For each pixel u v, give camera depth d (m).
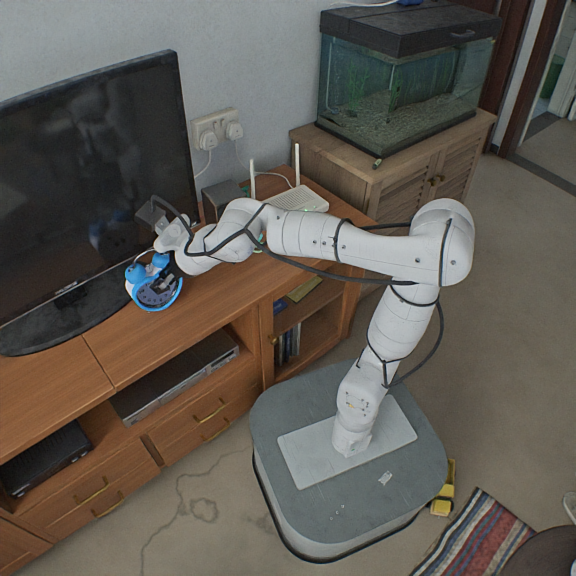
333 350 1.674
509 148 2.707
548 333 1.746
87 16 0.830
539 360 1.650
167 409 1.087
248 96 1.268
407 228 1.671
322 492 1.019
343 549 1.066
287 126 1.454
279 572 1.131
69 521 1.044
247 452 1.384
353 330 1.743
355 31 1.131
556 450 1.383
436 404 1.517
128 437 1.028
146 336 0.940
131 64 0.733
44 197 0.764
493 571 1.117
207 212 1.097
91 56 0.891
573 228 2.265
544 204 2.412
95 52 0.891
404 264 0.562
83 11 0.817
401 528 1.199
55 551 1.125
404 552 1.171
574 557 0.703
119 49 0.925
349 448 1.024
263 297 1.038
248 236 0.651
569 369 1.619
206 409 1.197
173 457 1.232
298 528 0.958
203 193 1.064
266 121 1.377
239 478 1.323
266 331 1.172
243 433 1.430
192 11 0.985
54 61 0.841
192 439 1.247
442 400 1.528
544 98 3.633
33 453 0.935
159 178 0.927
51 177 0.752
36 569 1.081
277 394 1.206
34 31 0.774
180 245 0.790
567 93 3.206
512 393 1.546
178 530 1.201
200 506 1.256
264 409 1.173
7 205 0.720
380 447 1.093
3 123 0.635
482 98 2.549
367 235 0.574
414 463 1.072
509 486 1.302
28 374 0.857
